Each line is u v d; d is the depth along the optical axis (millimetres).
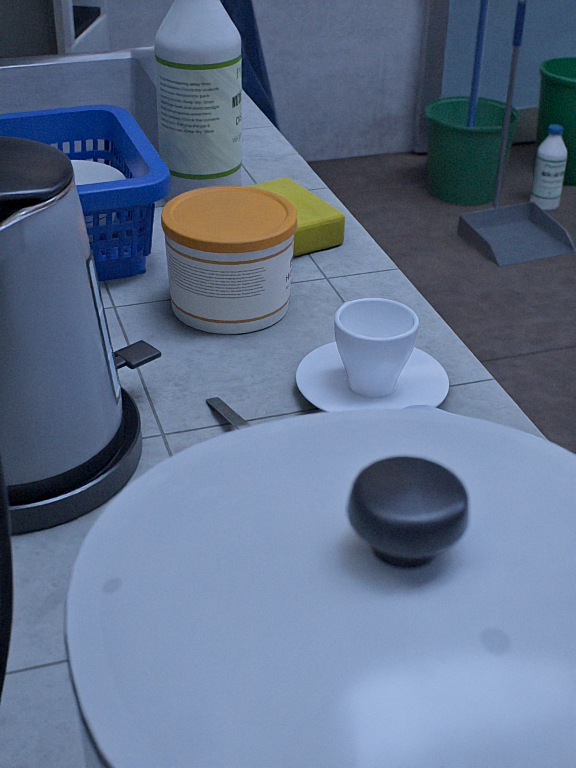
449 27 3354
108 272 1001
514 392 2403
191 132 1091
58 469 711
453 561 380
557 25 3466
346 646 350
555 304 2742
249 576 378
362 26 3302
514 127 3138
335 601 365
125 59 1573
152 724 343
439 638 352
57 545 703
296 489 417
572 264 2930
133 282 1004
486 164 3148
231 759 329
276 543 389
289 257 924
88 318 697
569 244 3009
